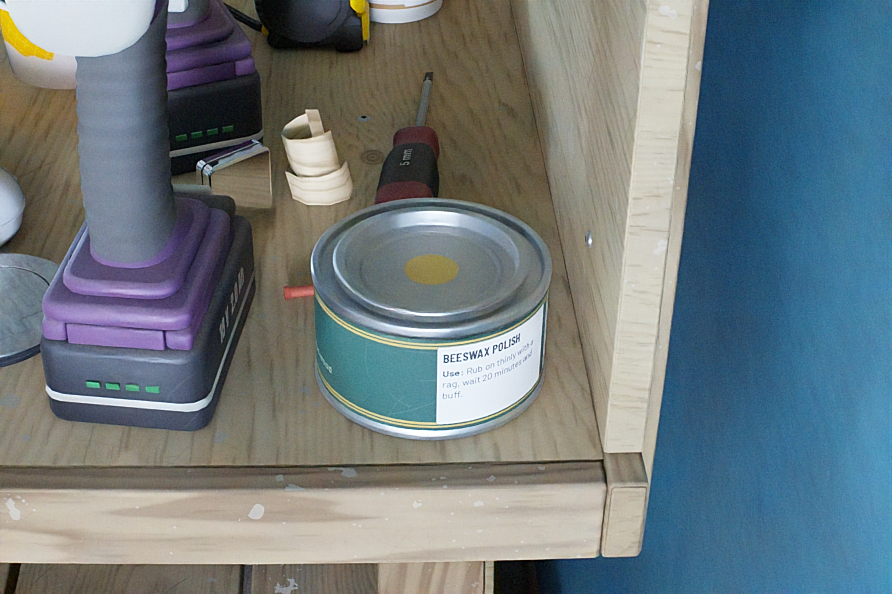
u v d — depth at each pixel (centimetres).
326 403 67.5
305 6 95.4
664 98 55.2
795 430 62.5
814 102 59.0
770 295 66.4
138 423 65.3
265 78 94.2
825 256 58.0
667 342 69.2
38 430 65.4
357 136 88.0
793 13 61.5
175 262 63.9
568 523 64.4
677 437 87.5
